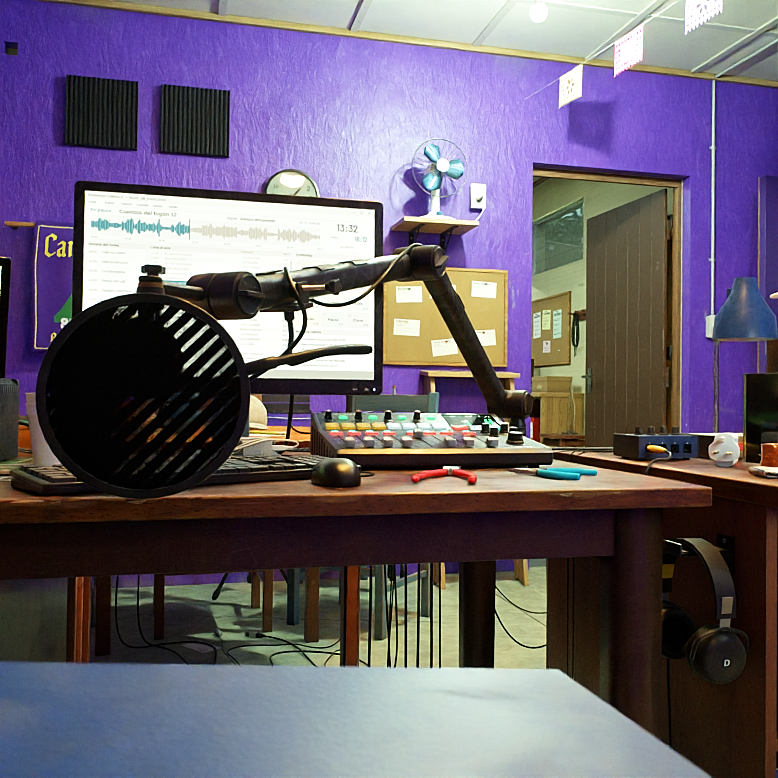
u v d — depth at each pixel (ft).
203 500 3.090
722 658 3.799
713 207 14.914
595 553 3.684
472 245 13.840
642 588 3.696
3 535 3.093
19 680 0.590
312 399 13.154
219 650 9.433
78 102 12.262
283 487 3.424
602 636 3.829
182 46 12.723
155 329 2.125
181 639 9.839
